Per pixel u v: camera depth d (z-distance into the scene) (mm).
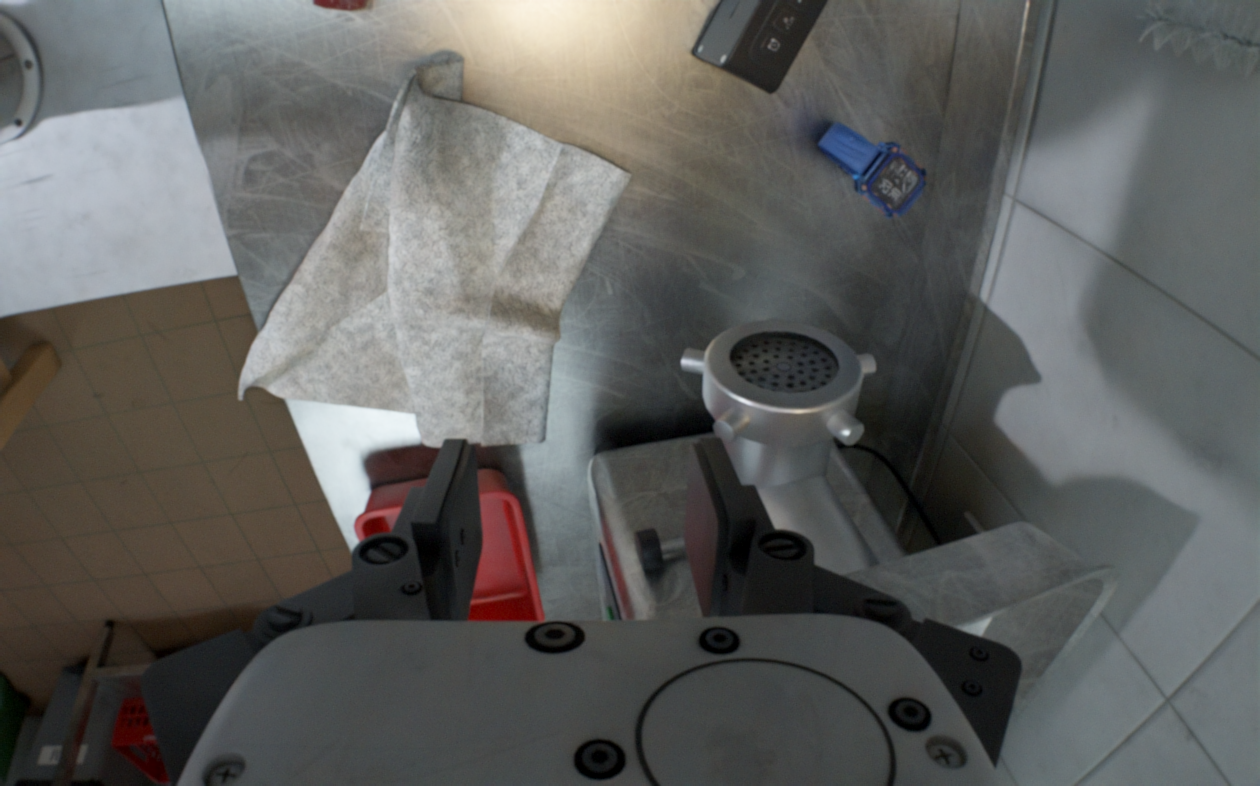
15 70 395
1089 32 380
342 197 448
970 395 603
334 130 430
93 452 1452
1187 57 313
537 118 464
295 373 526
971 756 67
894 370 704
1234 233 311
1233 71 286
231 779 60
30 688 1902
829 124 521
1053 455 500
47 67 418
